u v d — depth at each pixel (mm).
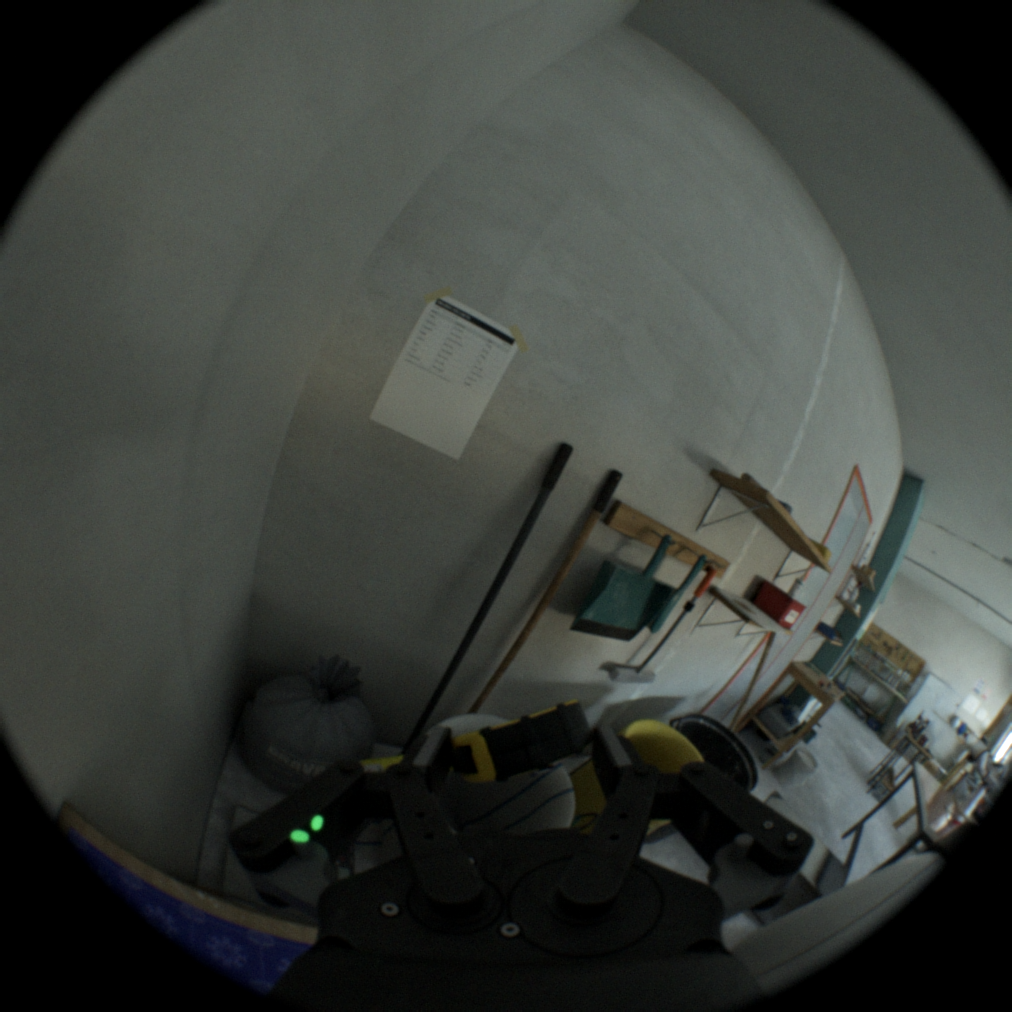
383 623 773
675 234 640
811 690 1477
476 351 636
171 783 178
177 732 253
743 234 674
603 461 781
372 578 729
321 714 547
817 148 413
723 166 584
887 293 732
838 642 1712
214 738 428
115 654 136
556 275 621
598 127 499
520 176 525
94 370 86
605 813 53
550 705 1042
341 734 552
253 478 496
